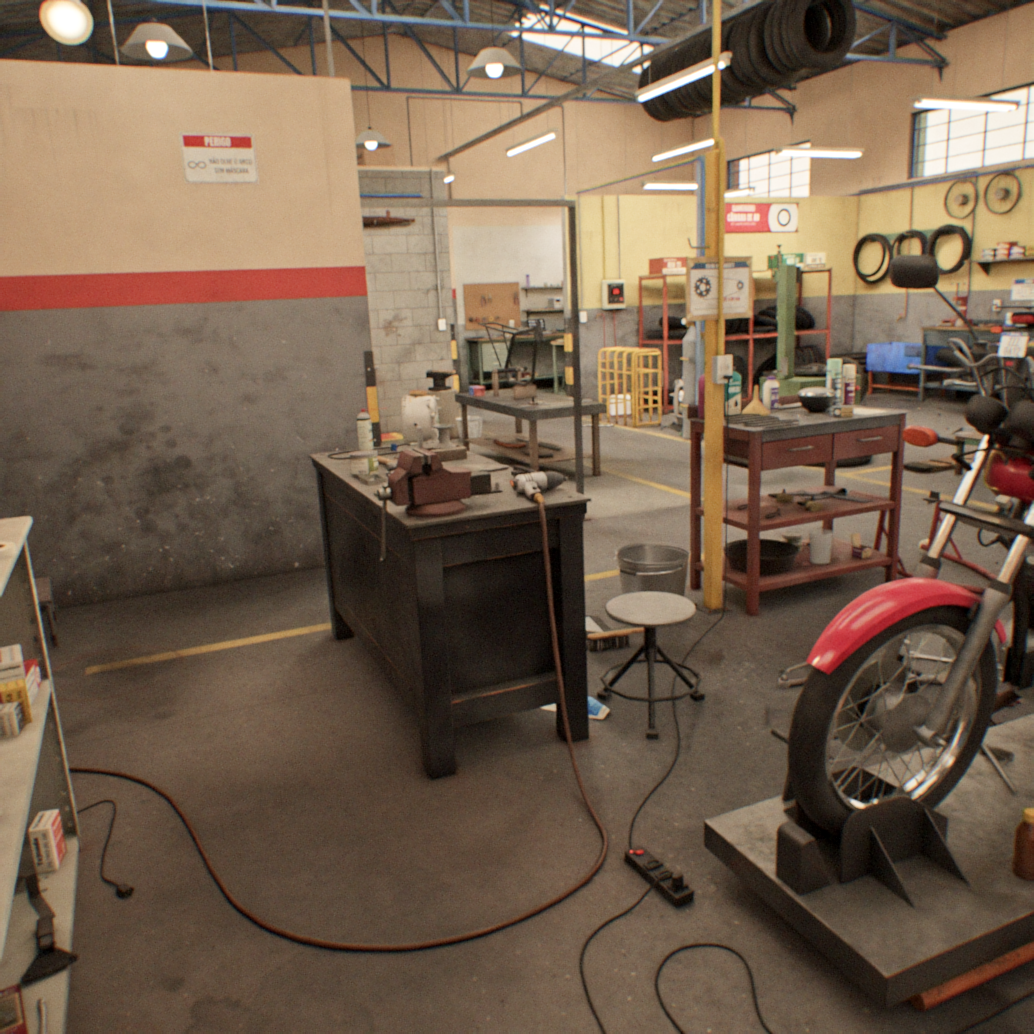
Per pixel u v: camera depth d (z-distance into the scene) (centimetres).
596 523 575.4
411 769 281.7
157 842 249.0
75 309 430.7
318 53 1254.0
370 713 321.8
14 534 210.1
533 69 1372.2
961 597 195.5
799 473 699.9
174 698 342.1
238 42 1164.0
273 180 455.4
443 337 1028.1
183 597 464.0
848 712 206.9
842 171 1226.0
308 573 495.9
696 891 218.2
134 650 393.4
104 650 395.0
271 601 451.1
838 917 185.4
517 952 200.6
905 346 1108.8
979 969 184.2
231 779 280.8
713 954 197.2
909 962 172.2
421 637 263.6
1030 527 189.7
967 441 649.3
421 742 279.1
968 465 206.2
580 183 1453.4
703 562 435.4
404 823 252.6
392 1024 182.2
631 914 211.2
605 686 306.6
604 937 204.0
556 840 241.3
